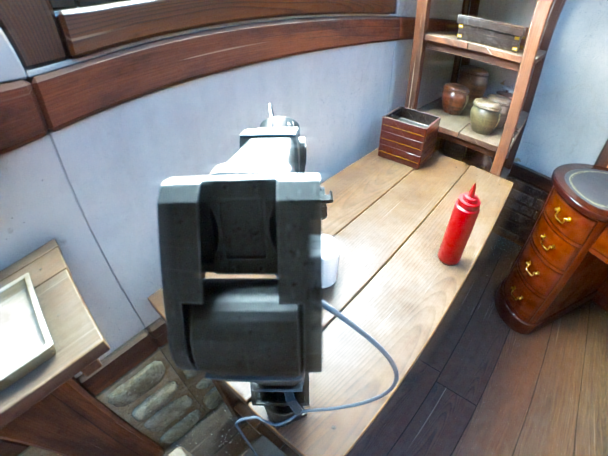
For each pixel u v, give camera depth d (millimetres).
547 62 1310
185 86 573
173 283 160
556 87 1340
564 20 1168
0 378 261
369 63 1013
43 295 383
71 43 366
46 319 352
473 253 739
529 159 1642
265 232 177
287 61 743
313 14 716
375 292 655
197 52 542
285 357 163
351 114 1066
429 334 572
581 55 1191
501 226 1973
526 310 1339
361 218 845
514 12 1289
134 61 458
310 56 794
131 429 815
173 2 453
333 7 746
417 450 1037
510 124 962
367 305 629
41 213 449
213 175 188
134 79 475
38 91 361
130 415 805
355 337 573
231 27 574
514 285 1403
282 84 768
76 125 442
